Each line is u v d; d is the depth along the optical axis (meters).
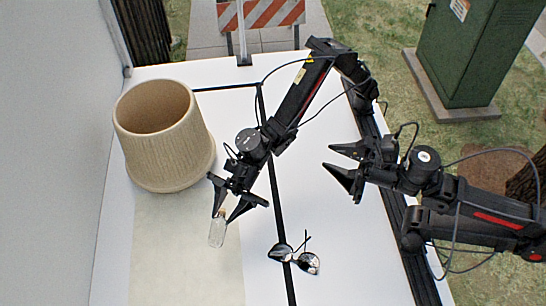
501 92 2.636
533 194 1.933
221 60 1.434
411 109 2.530
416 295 0.863
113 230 1.003
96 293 0.895
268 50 2.916
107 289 0.902
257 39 3.008
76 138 0.931
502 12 1.852
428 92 2.561
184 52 2.935
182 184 1.034
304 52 1.456
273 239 0.984
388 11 3.289
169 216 1.028
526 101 2.579
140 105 1.056
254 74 1.380
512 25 1.924
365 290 0.896
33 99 0.733
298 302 0.882
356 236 0.984
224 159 1.145
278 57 1.439
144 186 1.034
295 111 0.884
